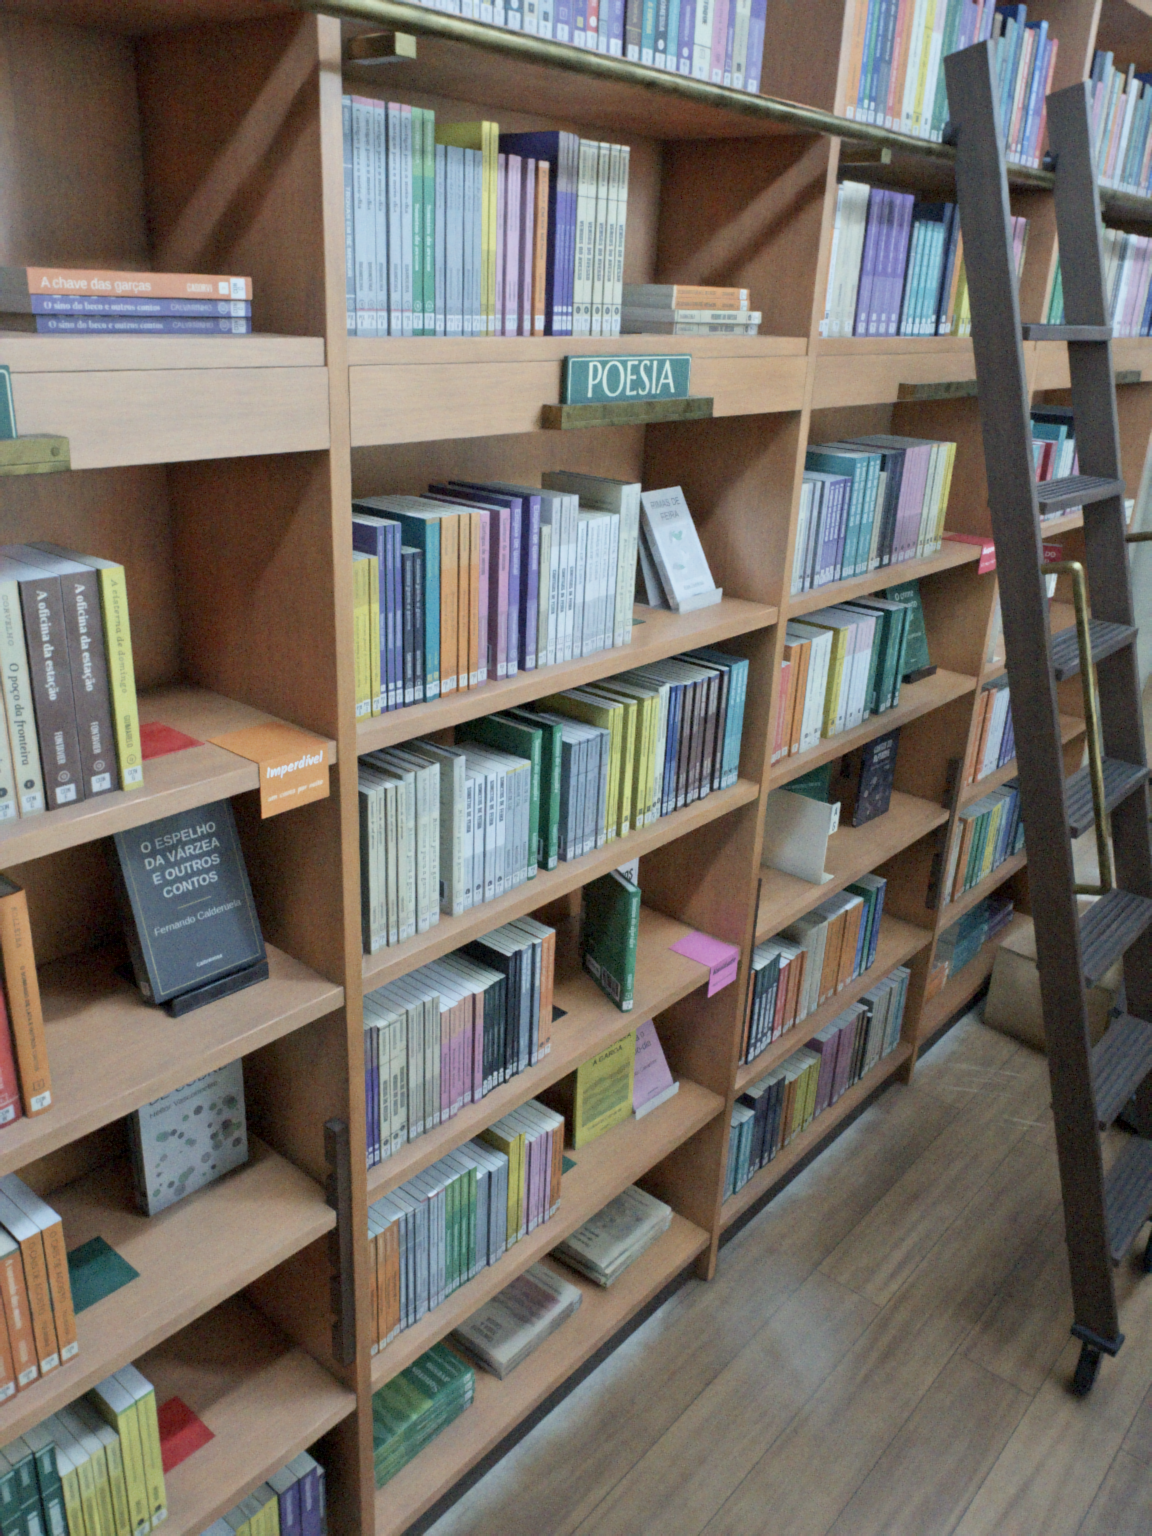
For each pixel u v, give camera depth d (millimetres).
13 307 1001
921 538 2312
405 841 1440
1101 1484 2033
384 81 1403
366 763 1455
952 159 1794
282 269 1145
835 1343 2283
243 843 1451
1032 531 1862
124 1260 1397
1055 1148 2841
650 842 1808
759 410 1710
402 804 1419
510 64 1255
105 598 1063
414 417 1234
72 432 969
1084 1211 2098
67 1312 1247
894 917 2937
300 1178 1540
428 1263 1723
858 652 2235
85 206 1211
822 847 2343
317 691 1278
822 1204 2631
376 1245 1612
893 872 2912
